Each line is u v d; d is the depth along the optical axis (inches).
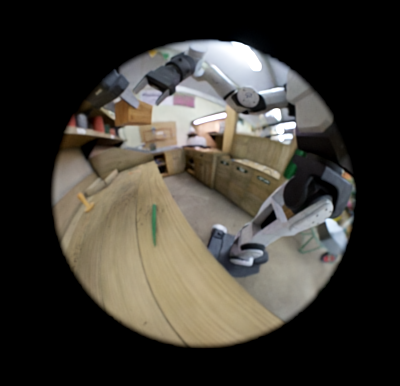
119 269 2.54
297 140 3.93
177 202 57.12
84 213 4.77
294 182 5.41
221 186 61.92
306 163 3.46
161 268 3.73
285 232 5.71
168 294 2.37
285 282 11.85
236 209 52.78
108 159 15.09
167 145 86.05
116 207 7.59
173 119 70.37
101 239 3.63
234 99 5.41
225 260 23.13
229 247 27.26
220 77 3.54
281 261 20.97
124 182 13.73
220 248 26.61
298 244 24.12
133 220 6.57
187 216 47.55
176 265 4.10
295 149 21.90
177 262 4.29
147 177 15.18
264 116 110.60
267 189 32.47
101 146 15.82
